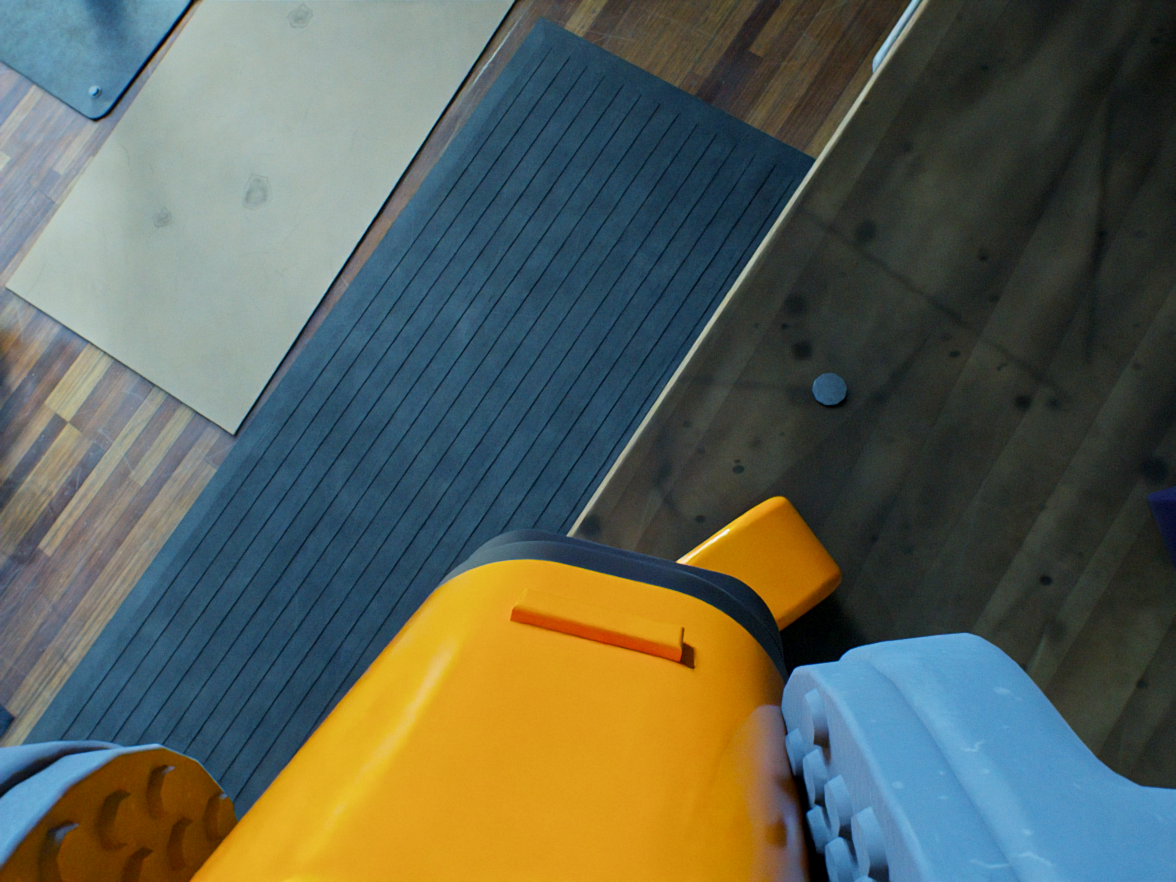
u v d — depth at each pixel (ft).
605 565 0.210
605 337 4.118
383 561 4.053
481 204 4.356
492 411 4.123
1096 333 0.933
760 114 4.248
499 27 4.570
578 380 4.094
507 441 4.084
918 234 0.985
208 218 4.579
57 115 4.879
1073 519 0.899
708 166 4.219
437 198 4.399
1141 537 0.886
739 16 4.374
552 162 4.348
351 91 4.609
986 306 0.956
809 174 1.024
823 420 0.957
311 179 4.534
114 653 4.154
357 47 4.660
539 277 4.228
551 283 4.215
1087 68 0.996
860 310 0.977
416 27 4.630
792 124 4.213
